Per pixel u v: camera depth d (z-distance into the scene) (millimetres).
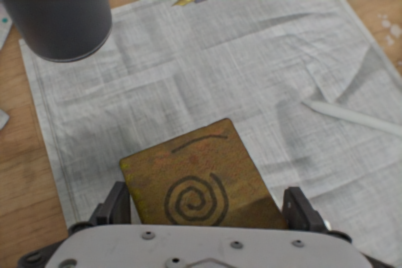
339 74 286
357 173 255
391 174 253
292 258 102
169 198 174
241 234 113
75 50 284
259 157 262
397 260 231
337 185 252
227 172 178
